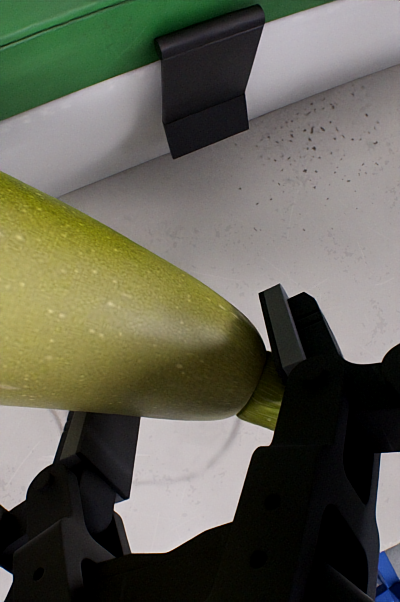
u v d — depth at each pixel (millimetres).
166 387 112
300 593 61
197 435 248
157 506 242
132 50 165
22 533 110
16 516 116
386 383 91
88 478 118
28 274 97
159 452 246
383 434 91
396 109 280
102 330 103
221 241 263
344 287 263
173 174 266
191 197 265
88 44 152
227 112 216
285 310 119
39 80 159
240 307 258
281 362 105
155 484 244
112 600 78
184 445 247
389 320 262
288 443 85
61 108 180
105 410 118
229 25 162
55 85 165
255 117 267
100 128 207
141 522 241
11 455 242
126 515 241
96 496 118
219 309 121
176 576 76
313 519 68
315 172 271
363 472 94
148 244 260
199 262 260
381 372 93
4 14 134
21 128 181
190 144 221
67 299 100
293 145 273
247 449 248
